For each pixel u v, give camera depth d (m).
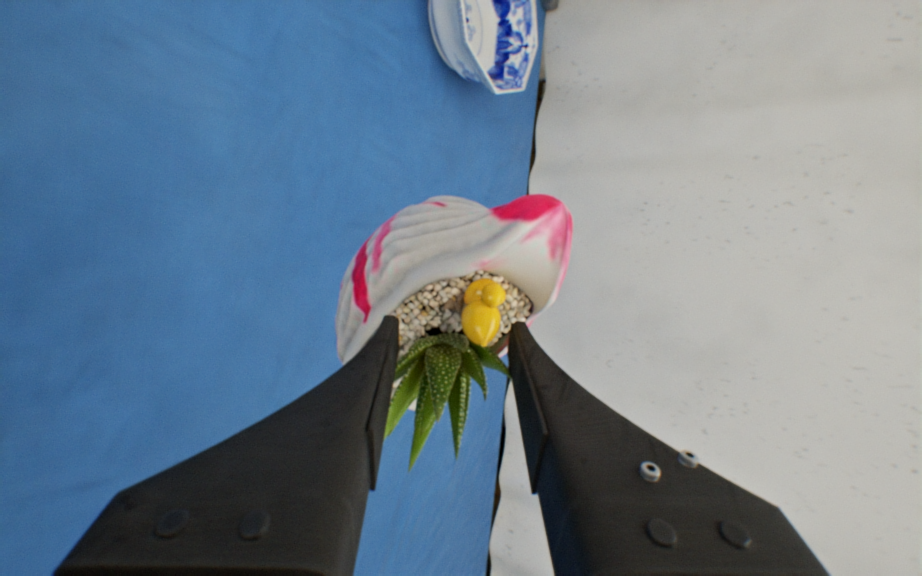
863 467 0.635
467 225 0.128
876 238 0.629
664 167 0.782
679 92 0.781
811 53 0.681
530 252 0.125
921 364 0.592
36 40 0.287
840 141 0.653
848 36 0.654
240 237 0.415
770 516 0.072
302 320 0.484
